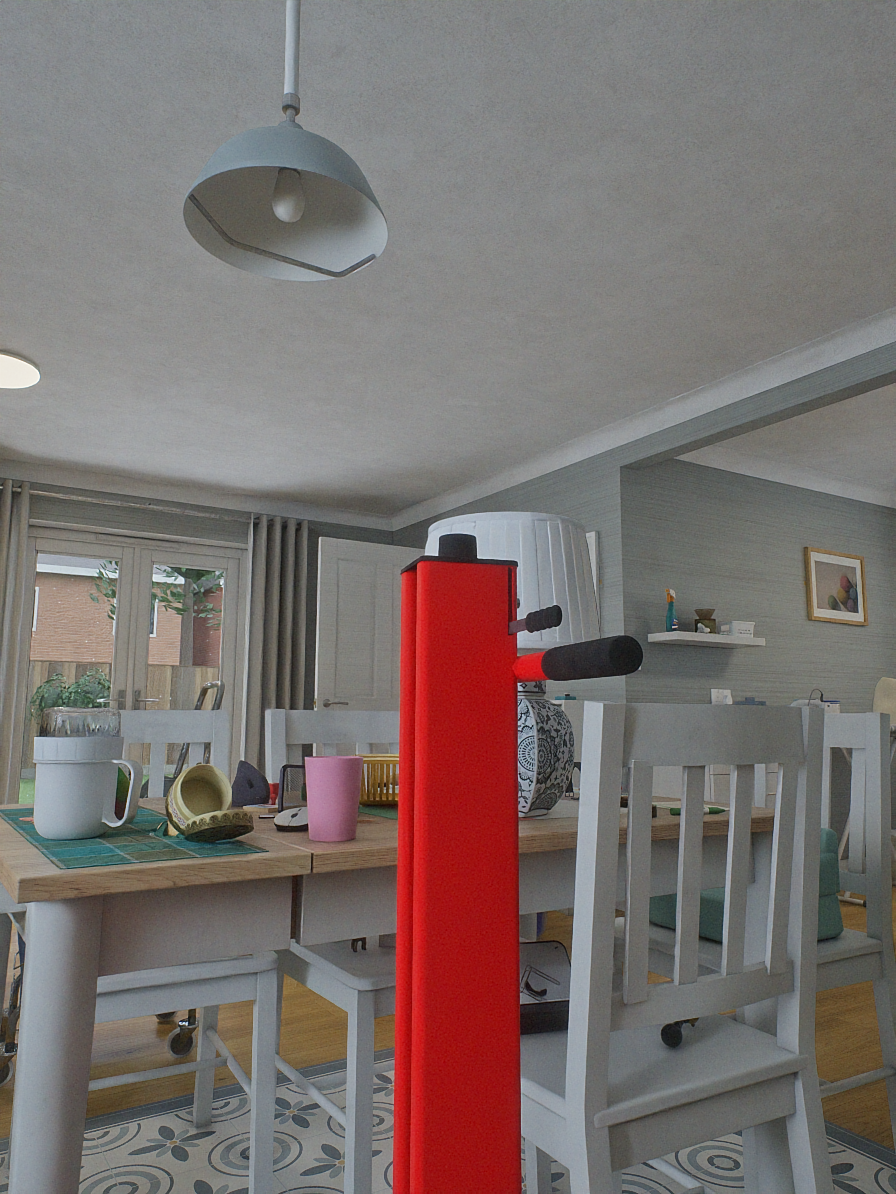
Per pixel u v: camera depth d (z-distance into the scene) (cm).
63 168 240.4
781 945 116.9
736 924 112.5
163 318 327.9
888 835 185.1
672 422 415.8
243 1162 179.6
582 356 359.5
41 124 223.1
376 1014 152.4
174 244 277.3
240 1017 265.8
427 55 198.8
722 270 291.5
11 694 483.6
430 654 55.2
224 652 589.4
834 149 231.1
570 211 258.1
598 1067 100.4
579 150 230.9
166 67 203.2
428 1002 52.2
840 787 509.6
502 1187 52.0
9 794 511.3
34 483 521.3
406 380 385.4
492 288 303.5
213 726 208.8
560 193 249.4
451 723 54.9
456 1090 52.0
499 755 55.5
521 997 128.3
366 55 198.9
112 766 109.3
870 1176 176.7
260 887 99.3
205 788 111.3
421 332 337.9
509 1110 52.7
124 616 557.5
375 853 101.5
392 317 325.5
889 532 569.2
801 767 120.4
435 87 208.6
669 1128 106.2
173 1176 174.4
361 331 337.3
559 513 483.9
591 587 135.5
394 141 227.6
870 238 273.0
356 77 205.6
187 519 567.8
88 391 401.3
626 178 242.7
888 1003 178.8
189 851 97.2
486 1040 52.9
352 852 100.0
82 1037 86.3
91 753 106.4
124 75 205.9
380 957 163.1
